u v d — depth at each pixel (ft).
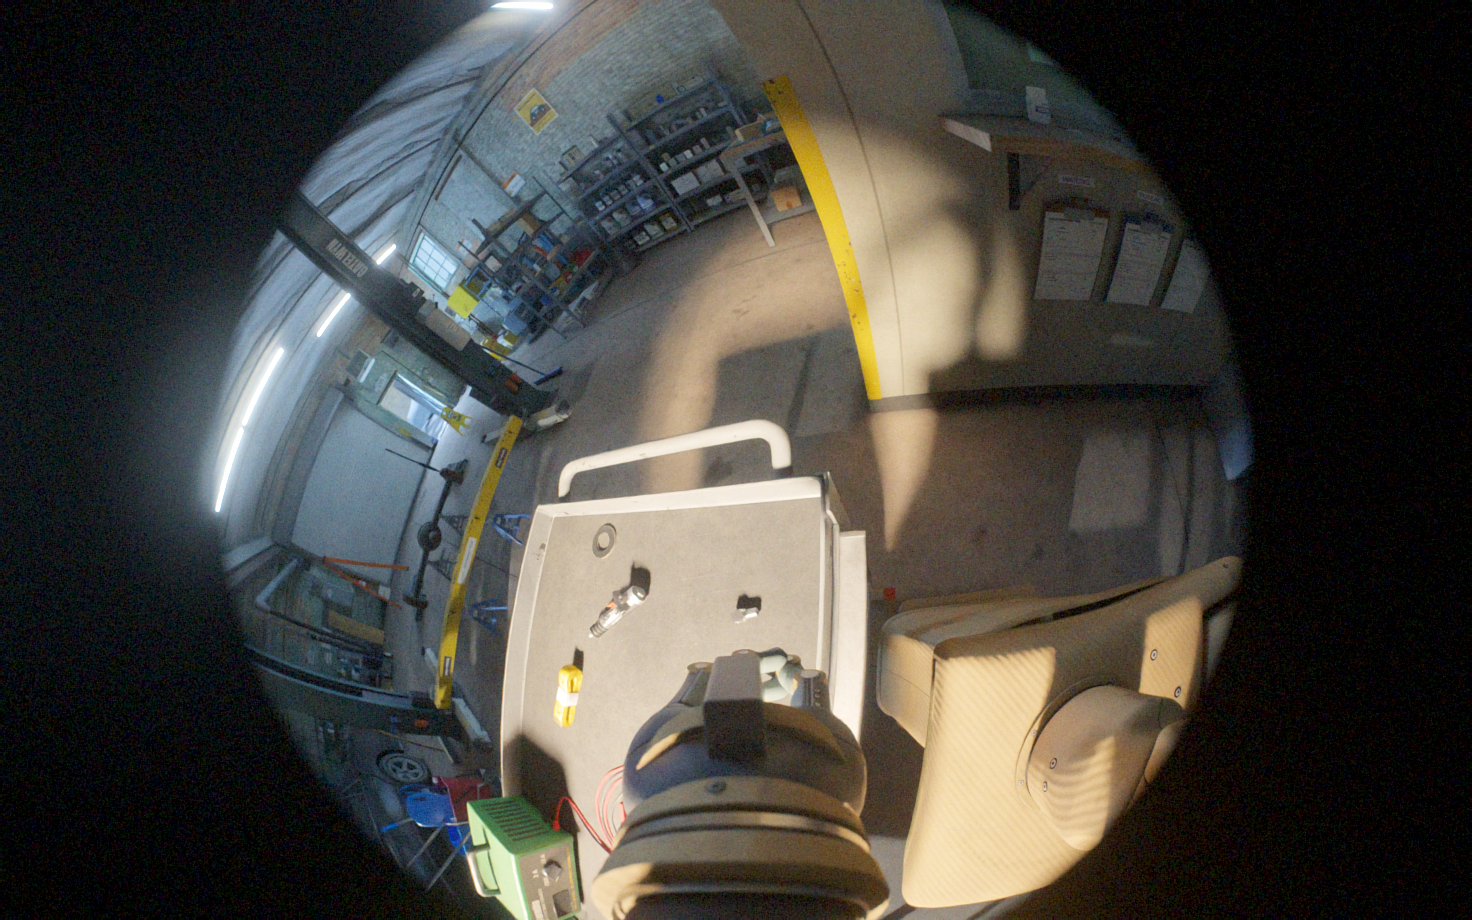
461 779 3.261
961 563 2.870
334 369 11.469
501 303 16.769
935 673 0.754
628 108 6.802
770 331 5.838
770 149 8.422
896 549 3.293
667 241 11.932
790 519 1.108
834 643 0.887
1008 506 2.822
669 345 7.256
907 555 3.205
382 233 7.739
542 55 3.641
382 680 11.329
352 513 13.343
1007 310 2.153
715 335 6.579
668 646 1.092
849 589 0.953
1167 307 0.911
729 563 1.139
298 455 8.548
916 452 3.639
